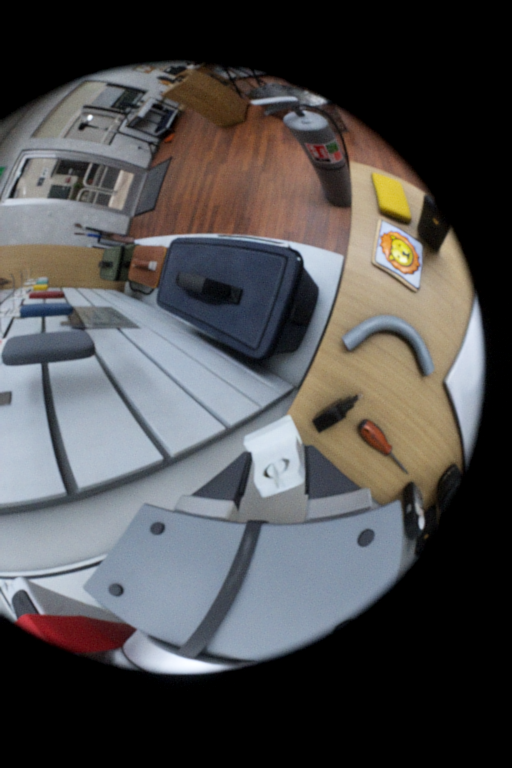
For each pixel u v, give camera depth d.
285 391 0.392
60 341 0.180
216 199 1.175
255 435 0.109
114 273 0.827
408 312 0.115
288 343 0.365
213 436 0.228
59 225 1.705
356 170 0.082
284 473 0.072
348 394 0.208
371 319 0.160
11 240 1.373
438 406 0.071
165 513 0.067
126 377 0.293
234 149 0.868
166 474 0.186
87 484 0.128
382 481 0.140
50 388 0.229
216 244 0.351
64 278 1.013
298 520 0.143
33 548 0.068
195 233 1.415
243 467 0.096
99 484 0.135
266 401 0.331
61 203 1.561
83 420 0.191
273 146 0.622
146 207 1.961
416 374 0.113
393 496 0.111
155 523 0.061
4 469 0.101
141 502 0.149
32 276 0.863
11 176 0.778
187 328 0.667
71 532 0.099
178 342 0.504
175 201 1.543
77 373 0.266
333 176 0.339
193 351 0.470
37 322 0.406
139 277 0.683
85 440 0.168
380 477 0.145
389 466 0.136
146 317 0.676
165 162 1.558
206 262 0.380
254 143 0.713
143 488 0.164
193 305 0.426
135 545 0.053
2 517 0.075
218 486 0.089
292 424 0.096
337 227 0.602
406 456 0.112
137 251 0.684
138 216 2.139
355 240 0.156
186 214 1.458
